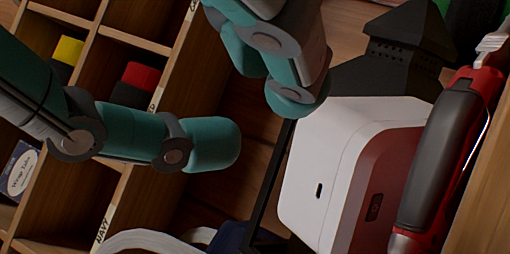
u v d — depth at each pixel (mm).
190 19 650
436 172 213
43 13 774
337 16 728
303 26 108
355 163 222
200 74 707
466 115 217
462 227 110
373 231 246
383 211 244
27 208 715
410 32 355
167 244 555
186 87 688
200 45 684
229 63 766
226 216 744
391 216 250
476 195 110
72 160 145
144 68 693
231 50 179
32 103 128
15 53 122
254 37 112
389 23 373
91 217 835
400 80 350
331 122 240
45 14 772
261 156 736
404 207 215
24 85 125
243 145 752
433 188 211
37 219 739
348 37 715
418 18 361
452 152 213
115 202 645
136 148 154
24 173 759
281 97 150
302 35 108
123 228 671
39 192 725
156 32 830
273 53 118
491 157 110
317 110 250
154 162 162
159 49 665
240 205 735
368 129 226
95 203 837
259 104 754
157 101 647
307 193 250
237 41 175
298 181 256
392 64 367
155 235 561
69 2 862
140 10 780
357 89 361
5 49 120
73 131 139
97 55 734
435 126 222
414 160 223
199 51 687
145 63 832
